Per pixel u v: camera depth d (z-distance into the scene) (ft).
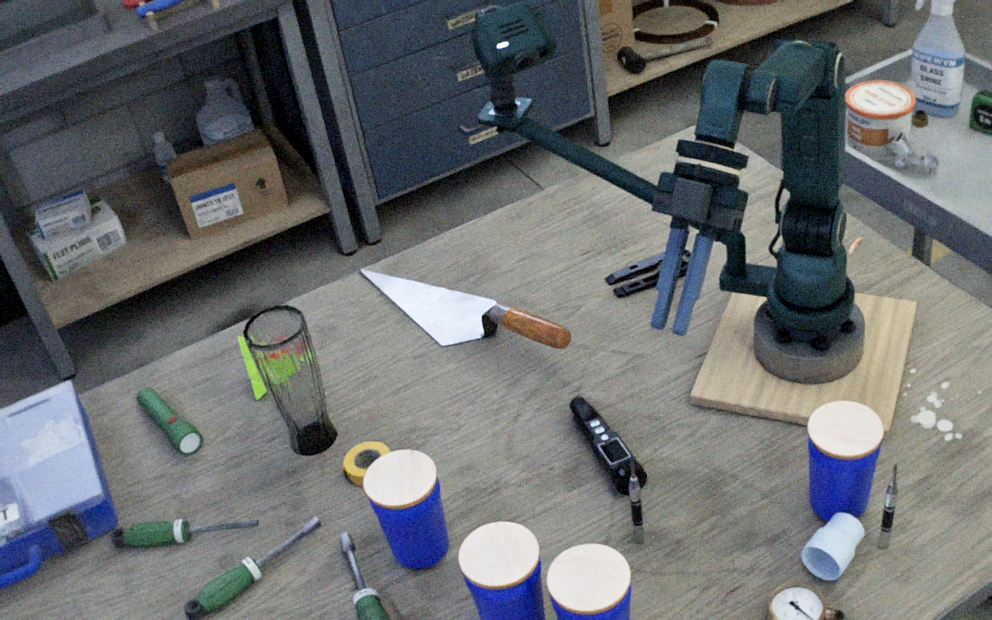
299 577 4.340
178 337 9.989
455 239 5.984
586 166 4.733
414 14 9.640
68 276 9.984
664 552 4.193
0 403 9.607
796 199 4.349
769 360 4.735
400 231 10.793
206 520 4.643
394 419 4.973
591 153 4.731
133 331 10.158
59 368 9.621
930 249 7.611
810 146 4.112
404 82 9.940
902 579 3.920
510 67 4.289
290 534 4.523
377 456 4.778
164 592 4.361
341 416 5.035
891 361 4.717
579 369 5.058
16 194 10.864
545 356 5.158
